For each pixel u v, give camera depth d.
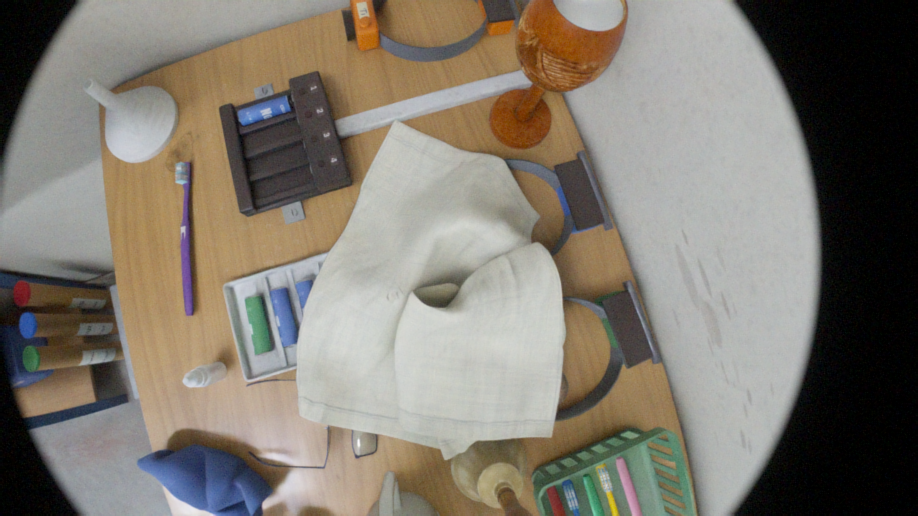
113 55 0.417
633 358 0.362
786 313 0.232
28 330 0.788
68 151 0.551
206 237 0.413
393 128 0.422
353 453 0.378
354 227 0.408
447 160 0.420
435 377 0.355
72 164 0.587
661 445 0.340
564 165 0.393
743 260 0.267
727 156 0.256
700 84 0.258
